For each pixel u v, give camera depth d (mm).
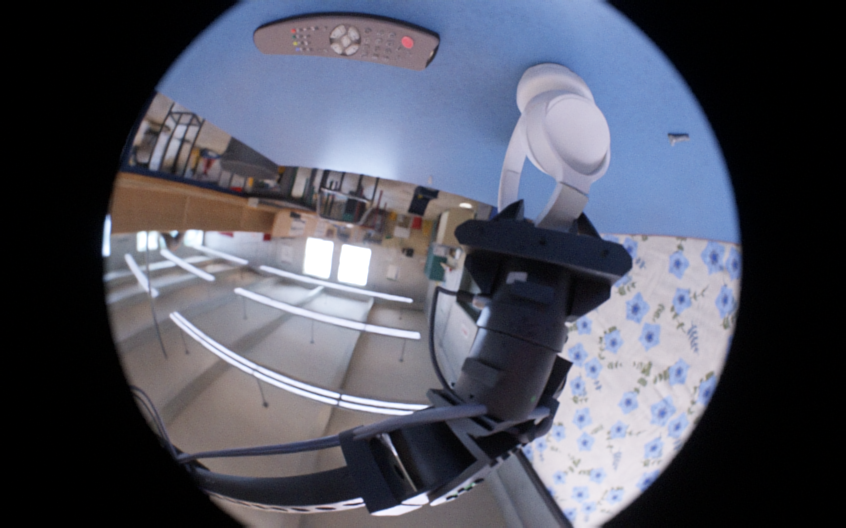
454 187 532
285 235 2202
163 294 1768
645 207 200
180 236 749
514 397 75
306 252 6909
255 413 1362
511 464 1088
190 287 3002
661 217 182
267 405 1604
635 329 290
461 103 184
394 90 176
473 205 3569
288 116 223
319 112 224
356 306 6586
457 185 509
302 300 5060
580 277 96
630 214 263
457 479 57
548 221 121
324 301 6211
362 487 56
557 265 97
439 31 81
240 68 71
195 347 1572
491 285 126
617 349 332
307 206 1743
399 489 61
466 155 325
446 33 82
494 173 370
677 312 157
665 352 161
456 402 90
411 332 4059
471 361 95
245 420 1149
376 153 387
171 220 493
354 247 7148
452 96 174
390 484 65
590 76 67
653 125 56
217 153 1647
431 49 96
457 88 158
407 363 3906
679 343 123
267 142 316
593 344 431
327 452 1344
